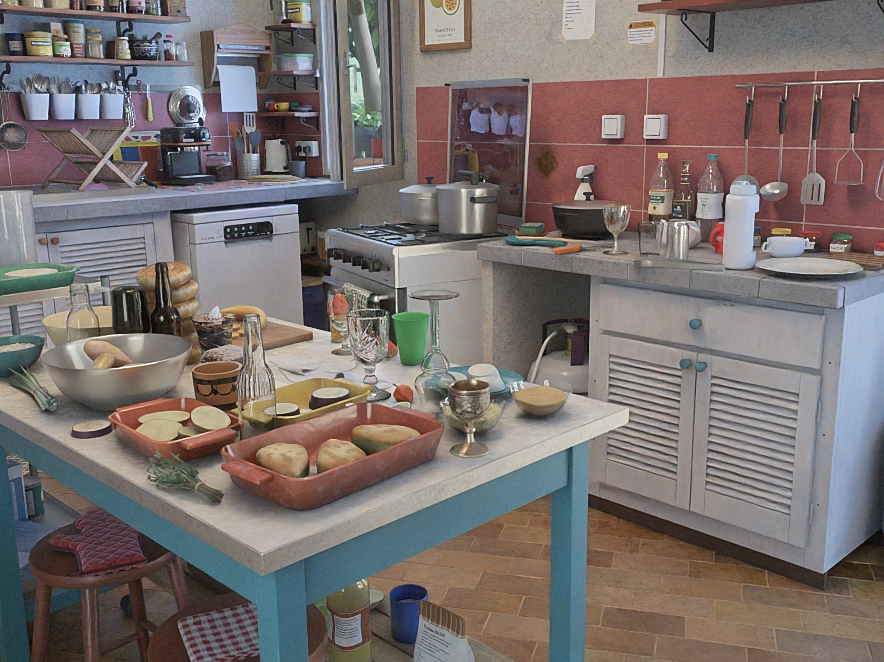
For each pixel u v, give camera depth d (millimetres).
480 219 3408
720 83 3128
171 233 4433
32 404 1791
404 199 3743
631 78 3366
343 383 1742
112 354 1795
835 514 2590
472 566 2770
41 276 2262
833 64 2872
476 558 2818
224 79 5095
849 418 2555
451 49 3945
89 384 1667
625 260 2852
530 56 3681
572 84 3550
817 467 2549
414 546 1456
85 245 4155
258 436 1438
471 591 2628
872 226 2862
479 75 3885
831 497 2552
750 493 2685
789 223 3043
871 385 2630
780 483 2615
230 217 4525
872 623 2453
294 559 1213
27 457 1873
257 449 1434
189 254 4471
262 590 1288
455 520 1515
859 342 2521
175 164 4842
